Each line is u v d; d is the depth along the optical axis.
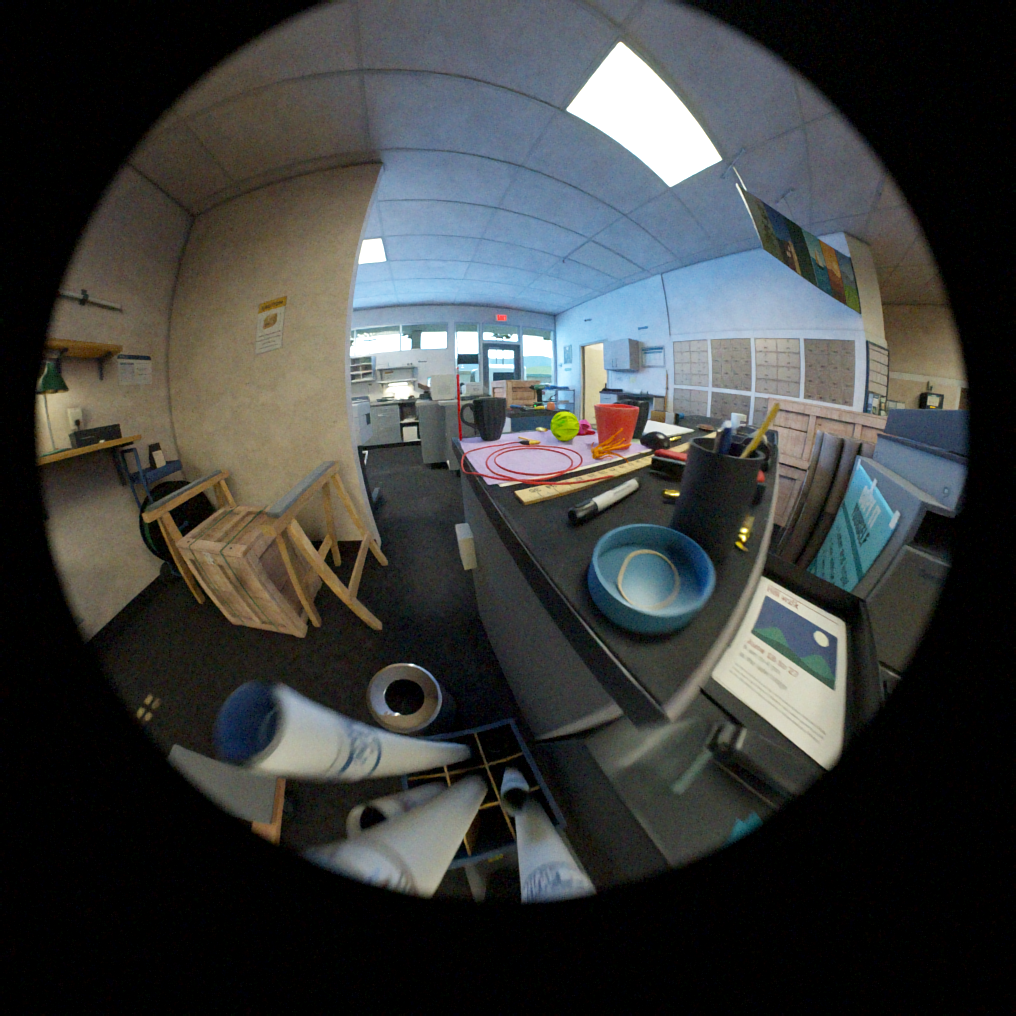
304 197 0.495
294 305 0.762
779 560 0.146
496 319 4.666
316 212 0.597
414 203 1.198
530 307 4.651
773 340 0.993
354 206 0.699
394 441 3.923
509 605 0.285
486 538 0.378
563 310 4.732
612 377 3.751
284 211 0.468
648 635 0.073
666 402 2.711
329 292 0.841
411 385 4.373
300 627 0.456
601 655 0.074
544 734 0.160
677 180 0.579
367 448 3.816
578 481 0.291
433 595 0.938
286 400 0.872
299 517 0.996
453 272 2.832
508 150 0.695
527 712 0.256
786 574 0.121
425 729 0.190
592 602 0.111
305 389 0.916
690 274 1.759
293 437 0.927
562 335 5.033
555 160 0.764
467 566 0.537
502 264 2.677
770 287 0.806
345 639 0.535
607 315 3.538
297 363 0.862
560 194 1.169
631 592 0.108
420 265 2.459
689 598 0.085
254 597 0.352
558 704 0.129
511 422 1.690
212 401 0.585
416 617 0.776
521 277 3.121
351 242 0.794
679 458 0.286
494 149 0.683
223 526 0.402
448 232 1.788
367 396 3.765
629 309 3.014
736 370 1.559
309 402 0.940
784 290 0.660
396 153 0.571
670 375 2.566
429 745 0.066
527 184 1.078
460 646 0.645
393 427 3.869
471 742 0.214
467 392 3.303
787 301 0.677
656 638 0.069
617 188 0.930
